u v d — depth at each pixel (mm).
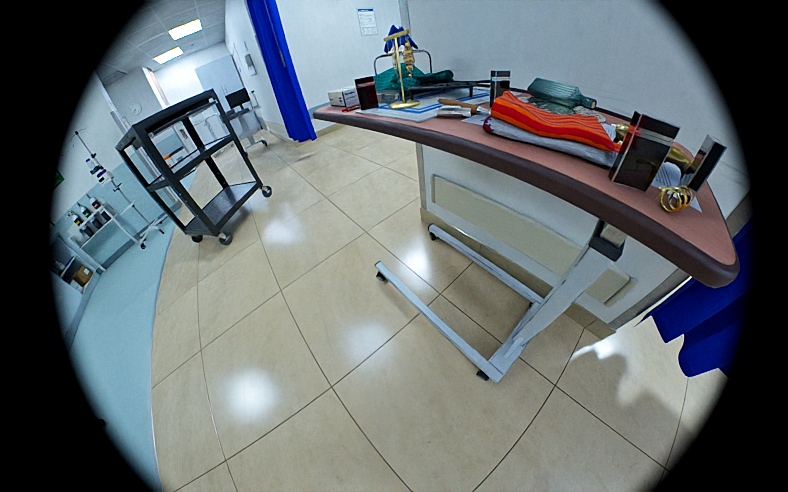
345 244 1208
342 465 491
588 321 653
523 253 757
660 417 354
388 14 2358
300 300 977
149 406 553
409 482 444
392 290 961
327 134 2917
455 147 219
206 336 860
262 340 839
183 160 1201
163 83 2756
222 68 3286
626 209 113
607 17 199
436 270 1005
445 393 636
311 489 429
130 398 557
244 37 1891
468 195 822
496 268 862
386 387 675
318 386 691
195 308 996
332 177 1831
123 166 1419
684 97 174
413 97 408
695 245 78
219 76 3344
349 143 2426
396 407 622
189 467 407
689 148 210
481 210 813
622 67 241
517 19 331
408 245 1139
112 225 1528
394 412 611
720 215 86
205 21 1923
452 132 229
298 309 943
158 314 980
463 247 967
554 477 369
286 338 841
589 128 161
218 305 999
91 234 1270
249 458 483
